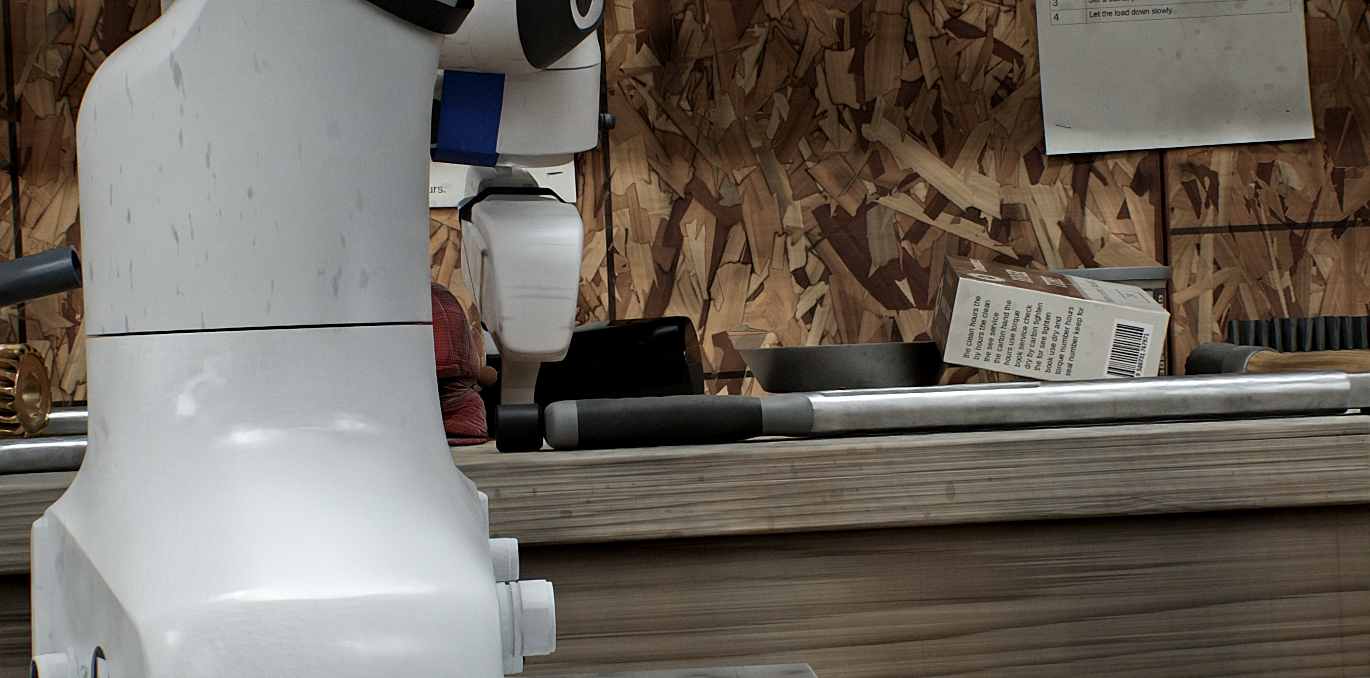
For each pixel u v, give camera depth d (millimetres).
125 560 724
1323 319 1707
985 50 1816
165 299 761
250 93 757
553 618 762
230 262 758
